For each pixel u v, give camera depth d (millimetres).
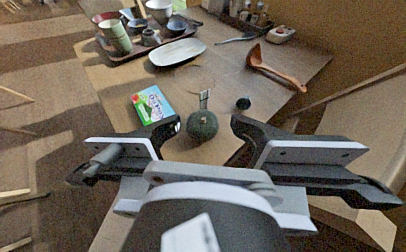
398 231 530
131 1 655
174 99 257
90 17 566
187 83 283
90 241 658
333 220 105
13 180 829
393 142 128
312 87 456
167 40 380
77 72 1449
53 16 2428
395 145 124
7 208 745
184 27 401
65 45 1799
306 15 356
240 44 371
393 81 189
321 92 443
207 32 417
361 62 329
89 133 1009
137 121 230
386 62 299
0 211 737
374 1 265
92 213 723
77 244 653
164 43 350
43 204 752
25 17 2429
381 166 114
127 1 645
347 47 332
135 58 342
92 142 55
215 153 194
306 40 390
